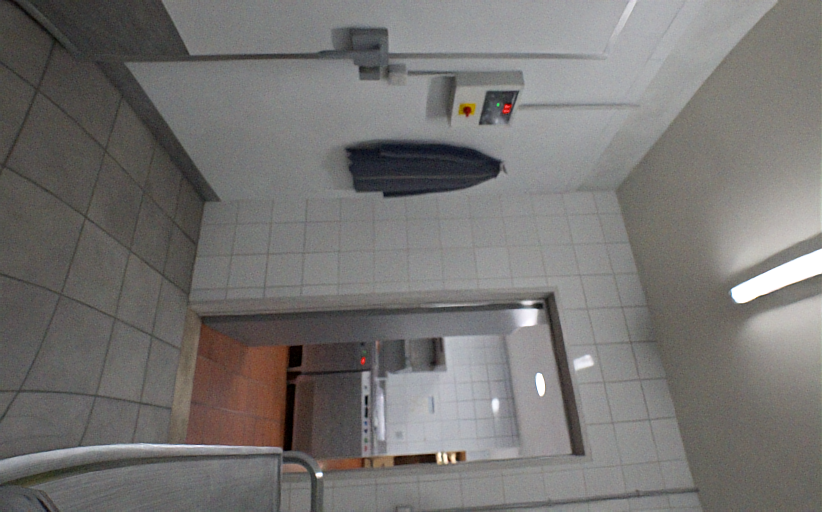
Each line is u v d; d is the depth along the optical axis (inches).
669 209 89.82
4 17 54.95
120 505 15.00
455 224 105.11
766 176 65.62
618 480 83.62
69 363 58.45
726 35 68.84
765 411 67.48
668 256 90.67
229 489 24.24
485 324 120.49
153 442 77.38
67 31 57.72
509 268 101.00
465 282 98.94
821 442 61.01
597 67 73.36
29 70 55.77
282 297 95.21
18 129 53.32
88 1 54.20
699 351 81.73
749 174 68.71
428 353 205.94
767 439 67.67
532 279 100.17
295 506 78.98
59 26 57.25
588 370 92.23
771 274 62.74
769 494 68.87
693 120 81.30
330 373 182.50
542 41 63.35
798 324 61.60
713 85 75.71
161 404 80.75
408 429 195.49
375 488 80.99
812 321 59.86
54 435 56.87
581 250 103.96
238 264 97.84
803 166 60.28
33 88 55.76
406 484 81.55
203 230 100.83
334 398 172.51
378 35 59.03
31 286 53.31
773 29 65.13
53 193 56.71
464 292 97.92
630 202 104.60
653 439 87.08
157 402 79.39
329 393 173.18
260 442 139.32
